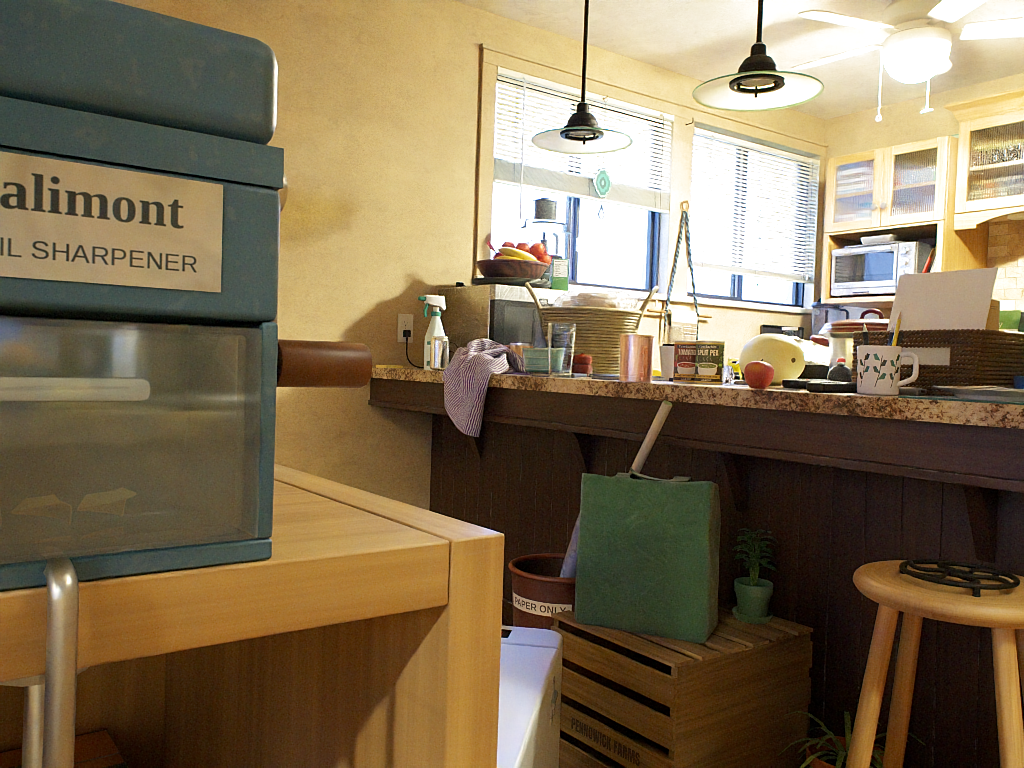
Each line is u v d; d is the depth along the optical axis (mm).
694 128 4462
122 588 185
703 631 1905
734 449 1979
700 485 1951
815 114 5047
